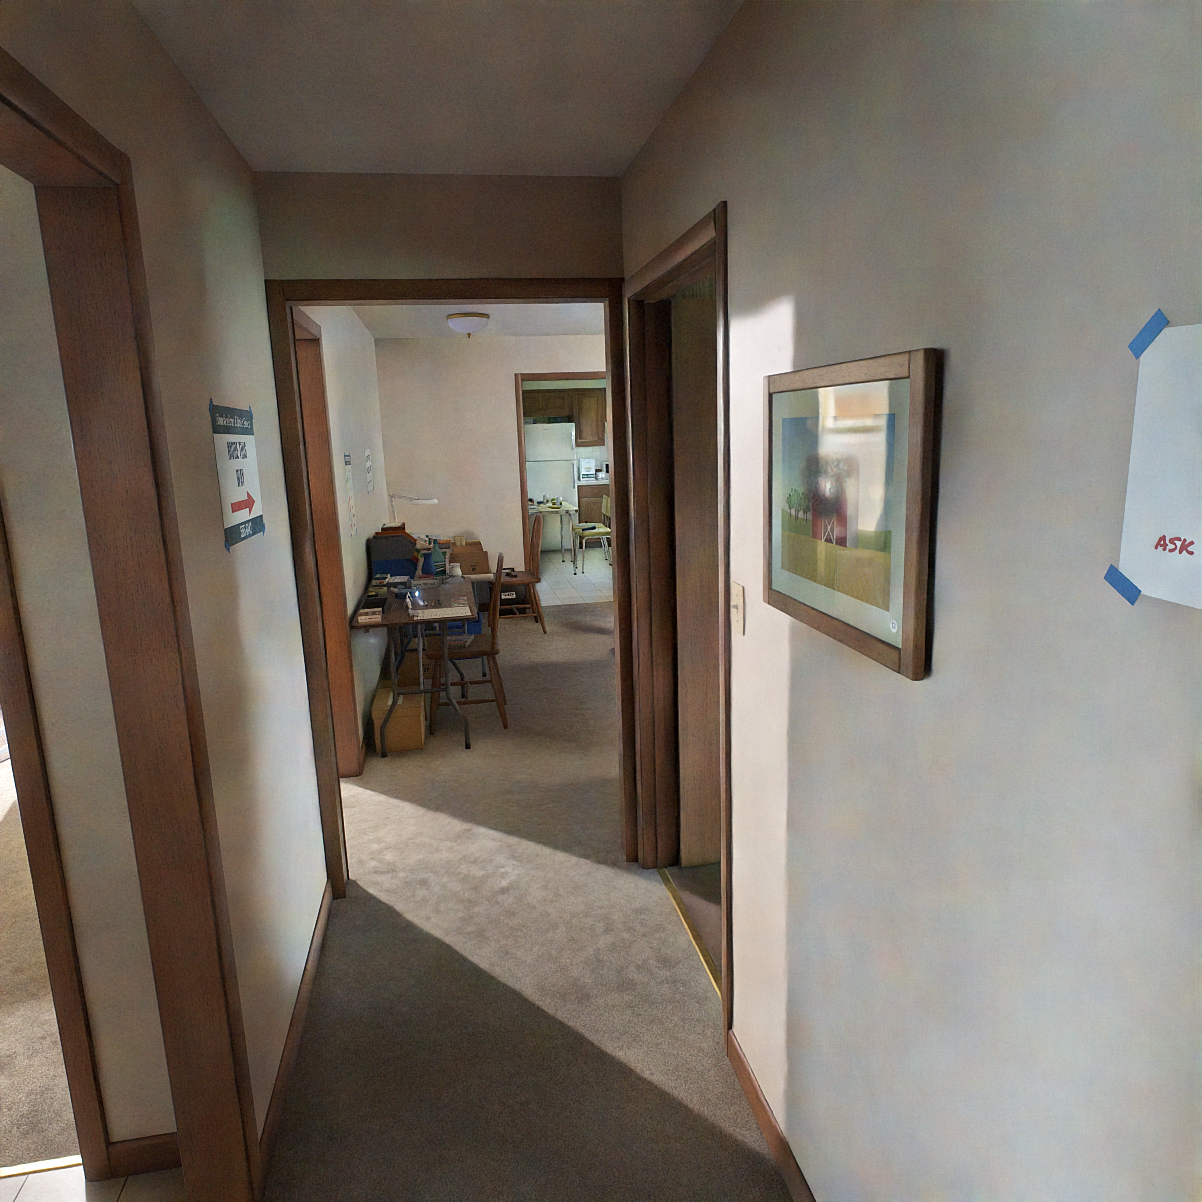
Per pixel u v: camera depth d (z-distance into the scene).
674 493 2.886
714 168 1.884
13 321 1.587
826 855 1.544
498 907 2.956
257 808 2.094
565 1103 2.088
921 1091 1.264
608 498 9.941
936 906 1.188
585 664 5.940
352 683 4.057
